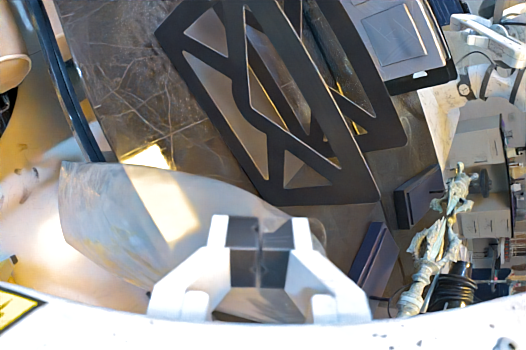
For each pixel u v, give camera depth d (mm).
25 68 444
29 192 793
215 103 236
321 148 302
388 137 250
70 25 175
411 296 303
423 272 321
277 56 314
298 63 172
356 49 216
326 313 69
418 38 261
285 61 176
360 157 190
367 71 223
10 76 414
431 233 326
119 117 204
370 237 383
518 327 52
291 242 91
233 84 212
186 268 79
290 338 55
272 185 262
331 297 73
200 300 70
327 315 68
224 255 86
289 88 321
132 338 50
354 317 68
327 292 77
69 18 174
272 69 307
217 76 260
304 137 306
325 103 180
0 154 725
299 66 173
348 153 194
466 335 53
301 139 310
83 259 903
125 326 53
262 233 94
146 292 1043
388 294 427
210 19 259
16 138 767
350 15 296
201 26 252
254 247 89
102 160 566
